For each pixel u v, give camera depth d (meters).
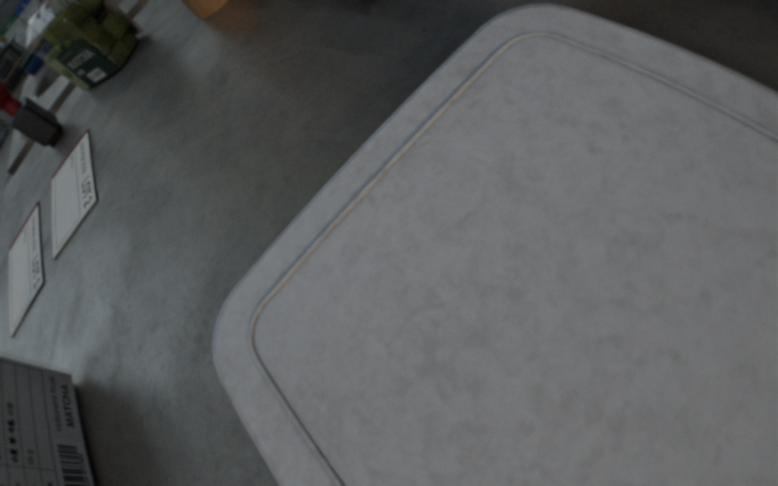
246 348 0.121
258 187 0.168
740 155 0.081
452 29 0.157
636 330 0.080
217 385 0.139
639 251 0.085
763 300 0.069
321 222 0.127
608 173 0.094
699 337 0.073
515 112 0.112
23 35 5.882
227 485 0.122
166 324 0.163
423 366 0.097
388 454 0.092
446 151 0.117
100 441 0.157
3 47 4.696
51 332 0.211
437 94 0.127
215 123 0.205
